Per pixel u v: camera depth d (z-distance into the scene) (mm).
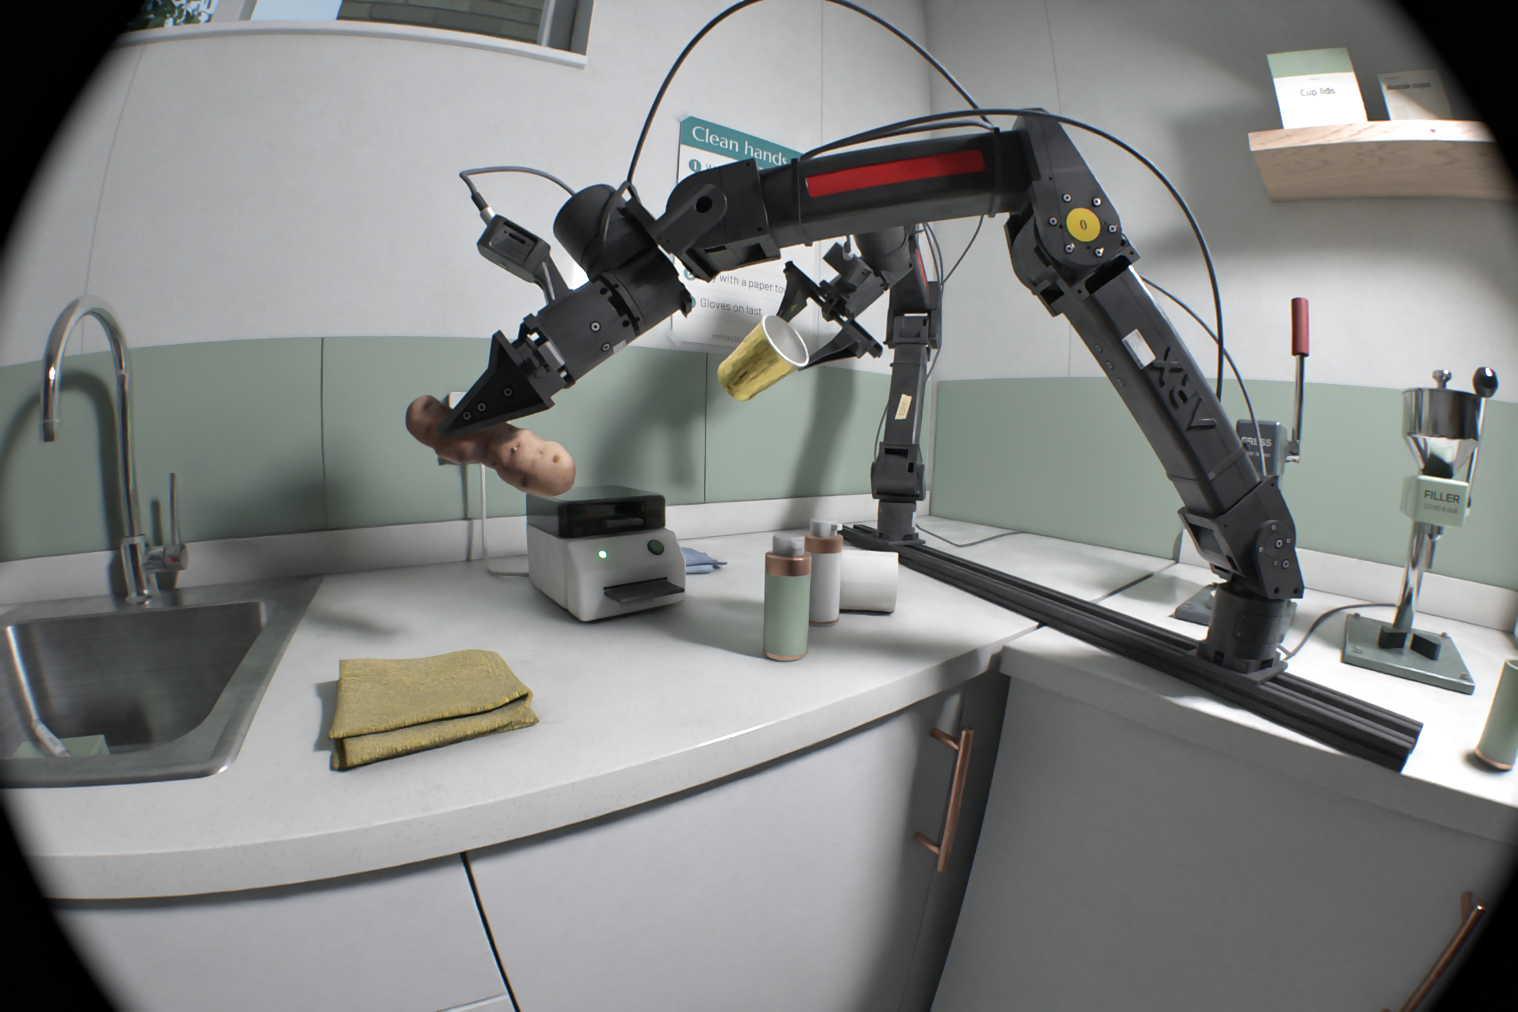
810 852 430
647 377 883
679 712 363
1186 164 734
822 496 1129
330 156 544
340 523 647
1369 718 263
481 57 624
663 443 918
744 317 967
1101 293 324
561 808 276
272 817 199
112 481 439
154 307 443
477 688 345
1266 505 320
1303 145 451
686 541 940
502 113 667
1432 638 345
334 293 595
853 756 439
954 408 1235
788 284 662
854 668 442
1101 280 344
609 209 362
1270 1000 268
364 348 631
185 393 492
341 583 600
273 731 272
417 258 651
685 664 442
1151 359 325
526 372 329
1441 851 185
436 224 655
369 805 229
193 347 488
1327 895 253
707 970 386
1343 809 257
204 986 163
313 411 604
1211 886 336
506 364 345
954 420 1239
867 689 405
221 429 531
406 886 244
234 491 553
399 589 595
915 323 880
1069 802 456
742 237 352
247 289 521
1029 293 1048
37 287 313
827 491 1143
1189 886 352
